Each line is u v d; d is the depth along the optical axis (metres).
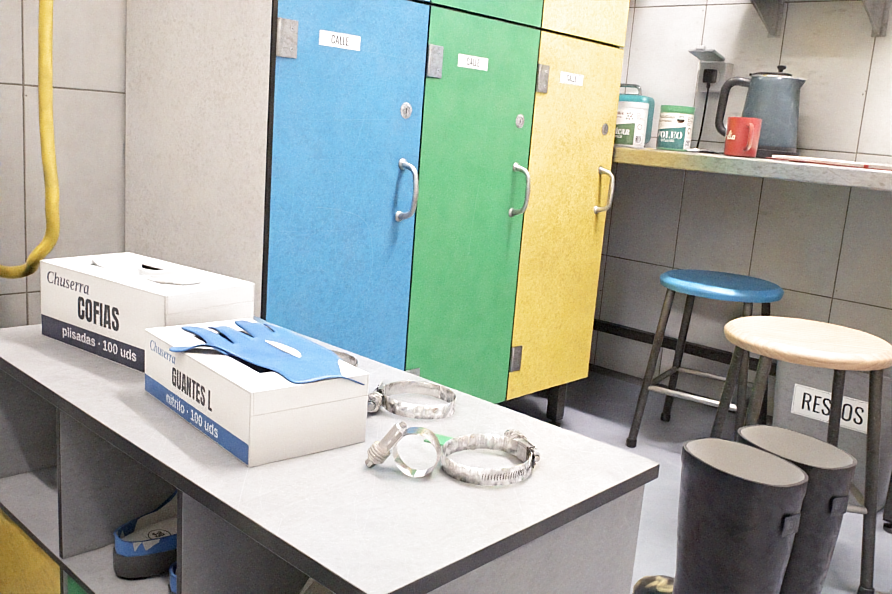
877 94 2.180
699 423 2.401
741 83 2.215
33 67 1.561
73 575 0.919
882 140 2.183
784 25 2.328
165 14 1.563
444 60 1.625
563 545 0.731
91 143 1.669
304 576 0.863
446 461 0.756
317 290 1.502
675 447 2.196
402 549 0.617
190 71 1.521
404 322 1.682
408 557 0.607
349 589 0.568
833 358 1.425
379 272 1.606
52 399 0.891
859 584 1.556
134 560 0.906
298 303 1.476
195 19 1.494
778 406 1.991
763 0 2.250
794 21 2.307
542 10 1.816
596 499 0.742
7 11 1.510
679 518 1.137
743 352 1.684
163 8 1.566
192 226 1.564
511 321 1.942
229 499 0.674
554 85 1.892
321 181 1.462
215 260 1.520
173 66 1.559
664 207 2.631
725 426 2.392
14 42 1.529
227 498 0.676
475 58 1.686
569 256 2.066
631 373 2.768
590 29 1.952
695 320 2.594
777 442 1.239
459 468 0.743
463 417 0.910
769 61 2.365
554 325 2.075
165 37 1.570
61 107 1.613
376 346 1.637
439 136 1.654
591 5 1.937
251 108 1.402
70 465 0.928
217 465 0.737
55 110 1.606
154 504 1.016
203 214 1.534
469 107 1.702
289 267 1.447
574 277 2.099
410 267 1.665
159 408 0.863
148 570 0.915
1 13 1.503
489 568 0.654
